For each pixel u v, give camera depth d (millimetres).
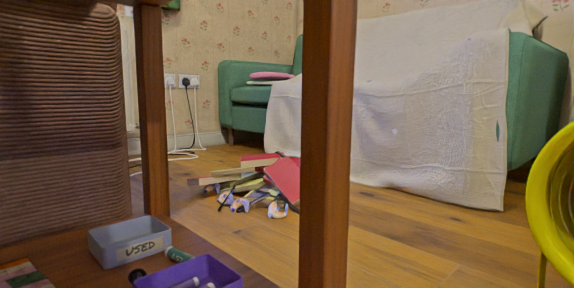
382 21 1979
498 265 787
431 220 1057
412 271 757
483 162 1137
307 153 309
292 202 1132
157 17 566
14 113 534
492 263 796
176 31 2131
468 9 1639
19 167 546
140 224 515
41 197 571
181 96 2204
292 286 692
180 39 2156
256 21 2556
